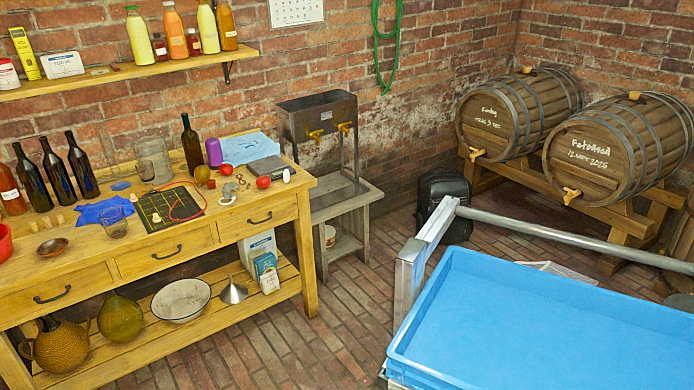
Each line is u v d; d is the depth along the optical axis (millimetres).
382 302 2493
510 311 1029
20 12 1630
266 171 1998
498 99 2681
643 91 2563
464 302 1059
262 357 2195
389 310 2438
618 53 2734
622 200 2444
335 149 2746
